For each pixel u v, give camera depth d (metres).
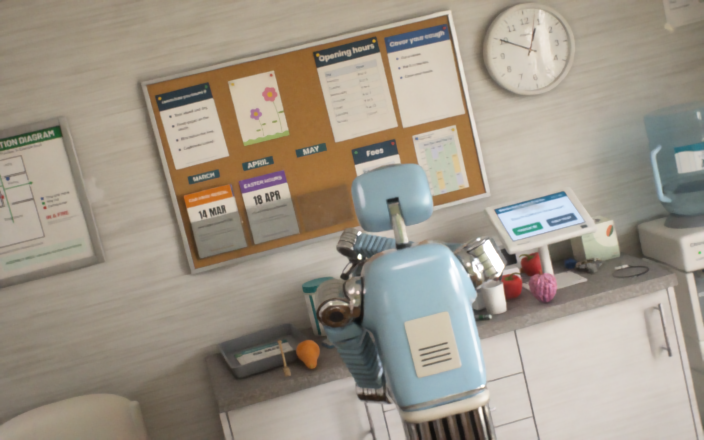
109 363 3.717
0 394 3.666
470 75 3.820
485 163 3.867
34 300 3.649
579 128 3.912
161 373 3.752
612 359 3.537
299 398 3.371
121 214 3.666
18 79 3.559
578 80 3.890
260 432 3.361
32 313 3.653
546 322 3.483
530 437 3.519
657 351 3.561
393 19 3.749
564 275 3.713
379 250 3.270
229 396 3.293
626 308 3.525
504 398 3.488
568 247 3.958
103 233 3.663
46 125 3.579
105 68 3.602
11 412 3.680
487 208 3.685
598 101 3.913
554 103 3.885
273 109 3.697
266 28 3.677
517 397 3.496
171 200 3.689
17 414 3.684
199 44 3.645
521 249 3.543
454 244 3.028
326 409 3.390
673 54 3.941
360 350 2.886
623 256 3.810
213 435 3.810
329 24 3.713
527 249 3.552
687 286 3.680
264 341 3.765
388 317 2.744
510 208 3.673
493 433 2.803
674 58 3.943
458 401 2.768
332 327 2.830
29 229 3.615
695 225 3.727
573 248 3.893
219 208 3.691
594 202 3.955
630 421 3.574
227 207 3.695
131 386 3.739
